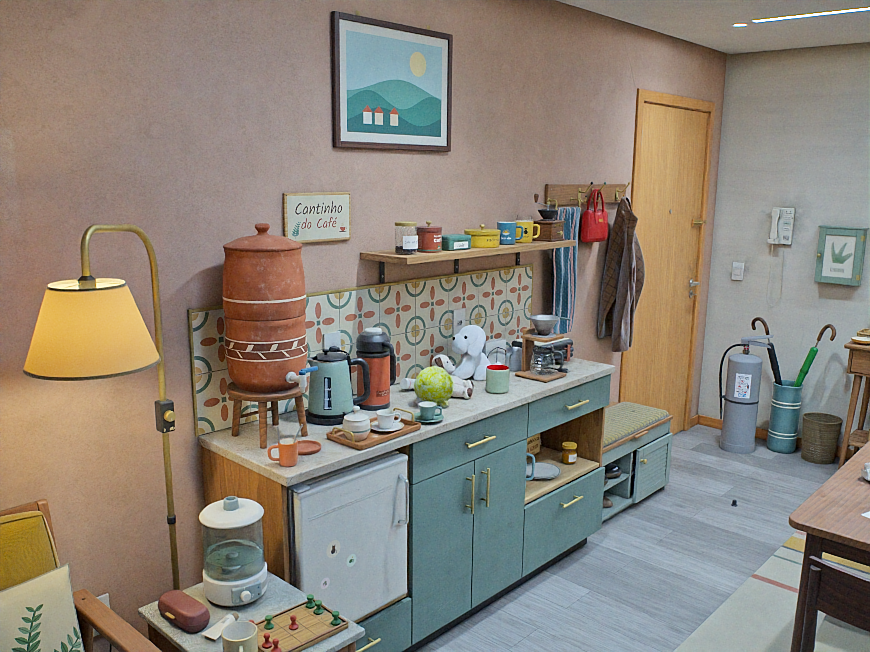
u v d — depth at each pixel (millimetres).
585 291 3998
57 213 2011
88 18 1991
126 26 2067
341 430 2350
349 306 2803
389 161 2853
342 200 2700
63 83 1971
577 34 3608
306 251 2634
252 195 2443
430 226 2851
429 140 2972
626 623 2942
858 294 4505
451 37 2965
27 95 1912
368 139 2745
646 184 4310
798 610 2218
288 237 2554
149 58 2129
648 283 4503
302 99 2527
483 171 3255
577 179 3788
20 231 1950
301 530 2180
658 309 4648
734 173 4912
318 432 2470
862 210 4424
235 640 1697
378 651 2517
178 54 2189
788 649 2766
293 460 2174
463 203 3192
